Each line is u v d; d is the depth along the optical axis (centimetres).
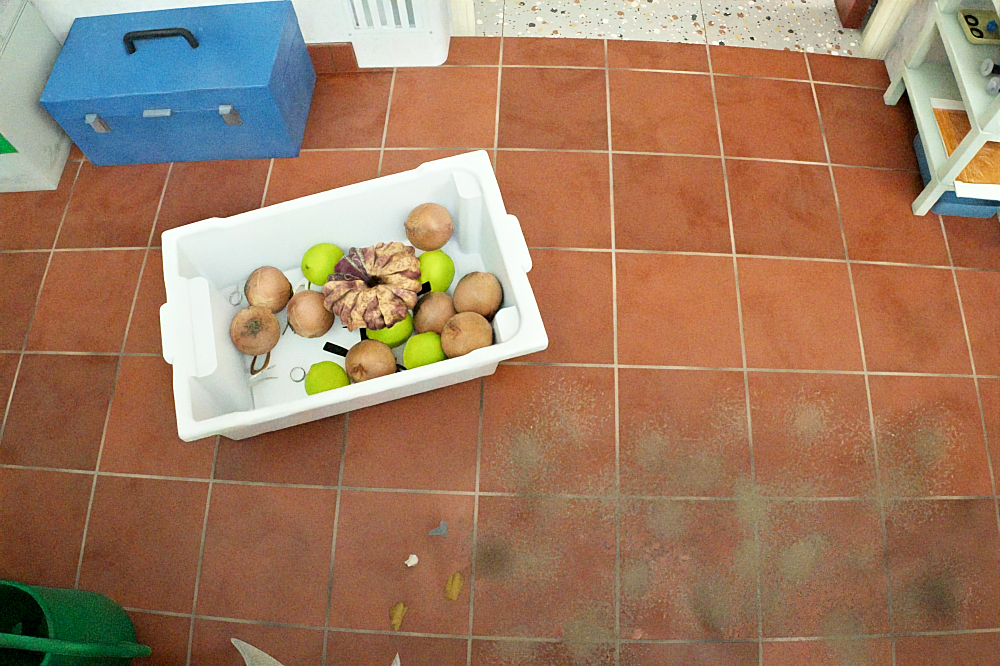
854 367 108.2
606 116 125.9
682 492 101.9
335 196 104.2
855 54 131.7
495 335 101.1
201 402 96.0
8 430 106.9
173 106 110.2
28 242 119.7
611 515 101.1
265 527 101.2
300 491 103.0
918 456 102.9
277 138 118.7
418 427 106.1
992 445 103.1
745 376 108.0
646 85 128.5
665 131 124.6
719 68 130.0
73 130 114.9
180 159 123.8
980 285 113.1
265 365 105.4
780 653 93.6
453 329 97.9
